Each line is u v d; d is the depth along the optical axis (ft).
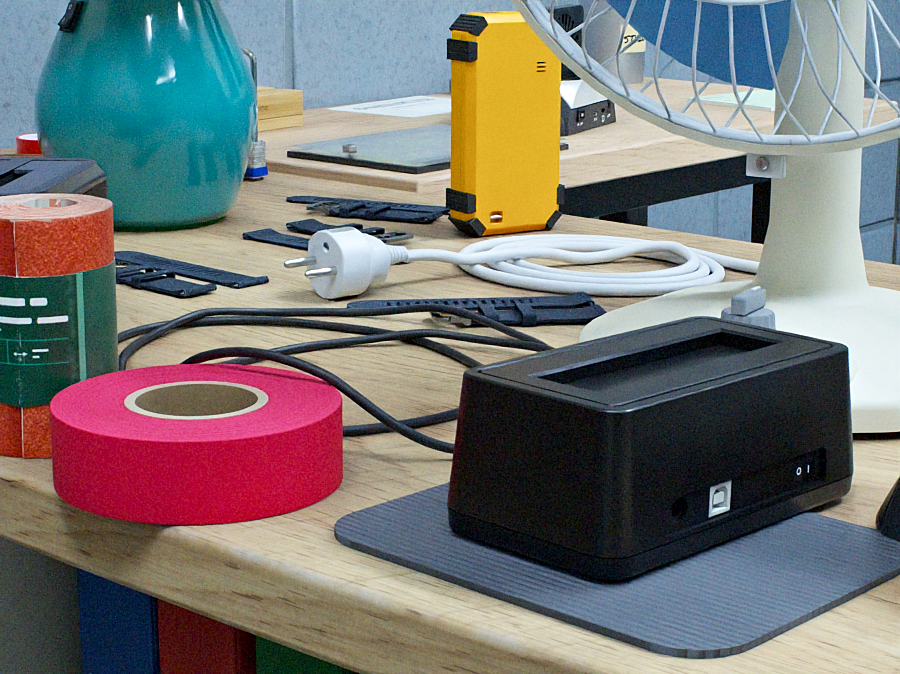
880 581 1.995
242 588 2.099
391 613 1.952
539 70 3.916
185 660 2.704
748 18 8.005
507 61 3.860
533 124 3.924
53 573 2.942
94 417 2.235
